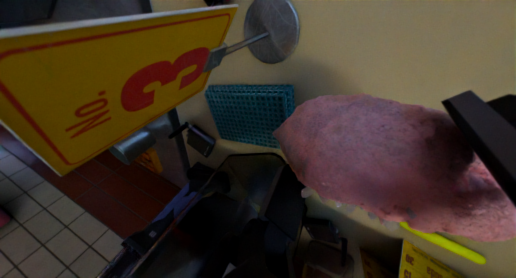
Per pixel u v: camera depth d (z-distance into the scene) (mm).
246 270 57
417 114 66
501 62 110
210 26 74
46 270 406
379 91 150
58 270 409
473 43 110
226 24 84
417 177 54
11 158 587
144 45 53
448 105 53
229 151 309
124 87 59
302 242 396
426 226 55
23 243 435
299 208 97
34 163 585
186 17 59
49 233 456
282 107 178
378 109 71
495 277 211
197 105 272
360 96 81
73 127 54
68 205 509
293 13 140
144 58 57
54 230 462
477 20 104
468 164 56
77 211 501
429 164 54
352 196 59
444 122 62
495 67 112
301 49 158
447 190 52
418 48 123
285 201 93
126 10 222
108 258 437
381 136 61
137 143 381
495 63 111
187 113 297
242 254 72
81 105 50
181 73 83
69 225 475
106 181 575
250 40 129
